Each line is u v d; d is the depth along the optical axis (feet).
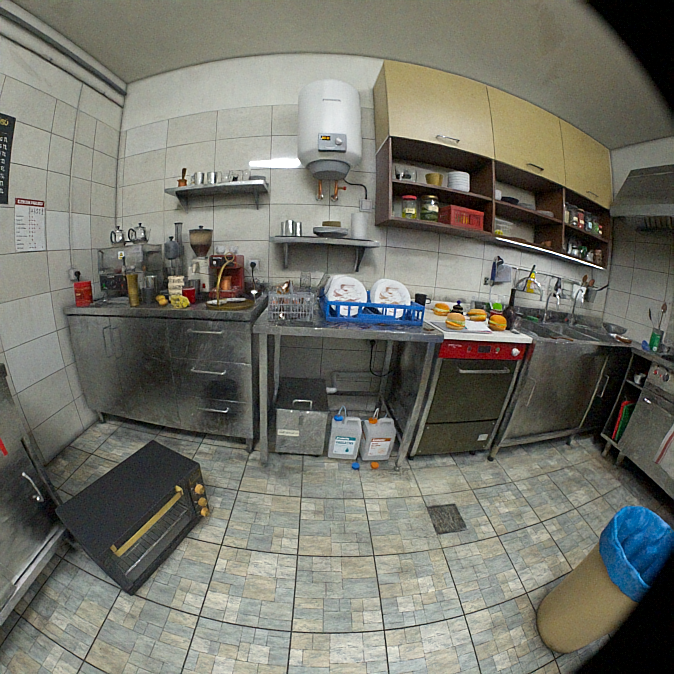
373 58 3.954
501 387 3.744
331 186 5.064
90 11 1.860
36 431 3.582
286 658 1.473
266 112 4.691
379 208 4.757
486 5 1.476
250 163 5.087
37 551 1.670
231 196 5.343
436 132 3.543
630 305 3.543
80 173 4.192
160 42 3.333
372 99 4.328
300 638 1.707
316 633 1.759
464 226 4.194
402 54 3.613
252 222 5.468
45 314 3.927
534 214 3.746
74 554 2.244
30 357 3.581
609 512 1.794
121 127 4.985
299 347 6.168
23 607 1.189
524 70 2.552
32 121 2.582
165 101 4.730
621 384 3.139
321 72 4.244
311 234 5.412
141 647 1.360
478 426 4.022
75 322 4.440
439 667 1.060
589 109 2.329
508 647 0.927
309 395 5.018
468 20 2.005
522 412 3.747
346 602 2.117
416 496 3.687
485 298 5.285
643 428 1.995
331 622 1.880
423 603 1.906
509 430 3.883
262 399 4.137
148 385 4.607
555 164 3.163
